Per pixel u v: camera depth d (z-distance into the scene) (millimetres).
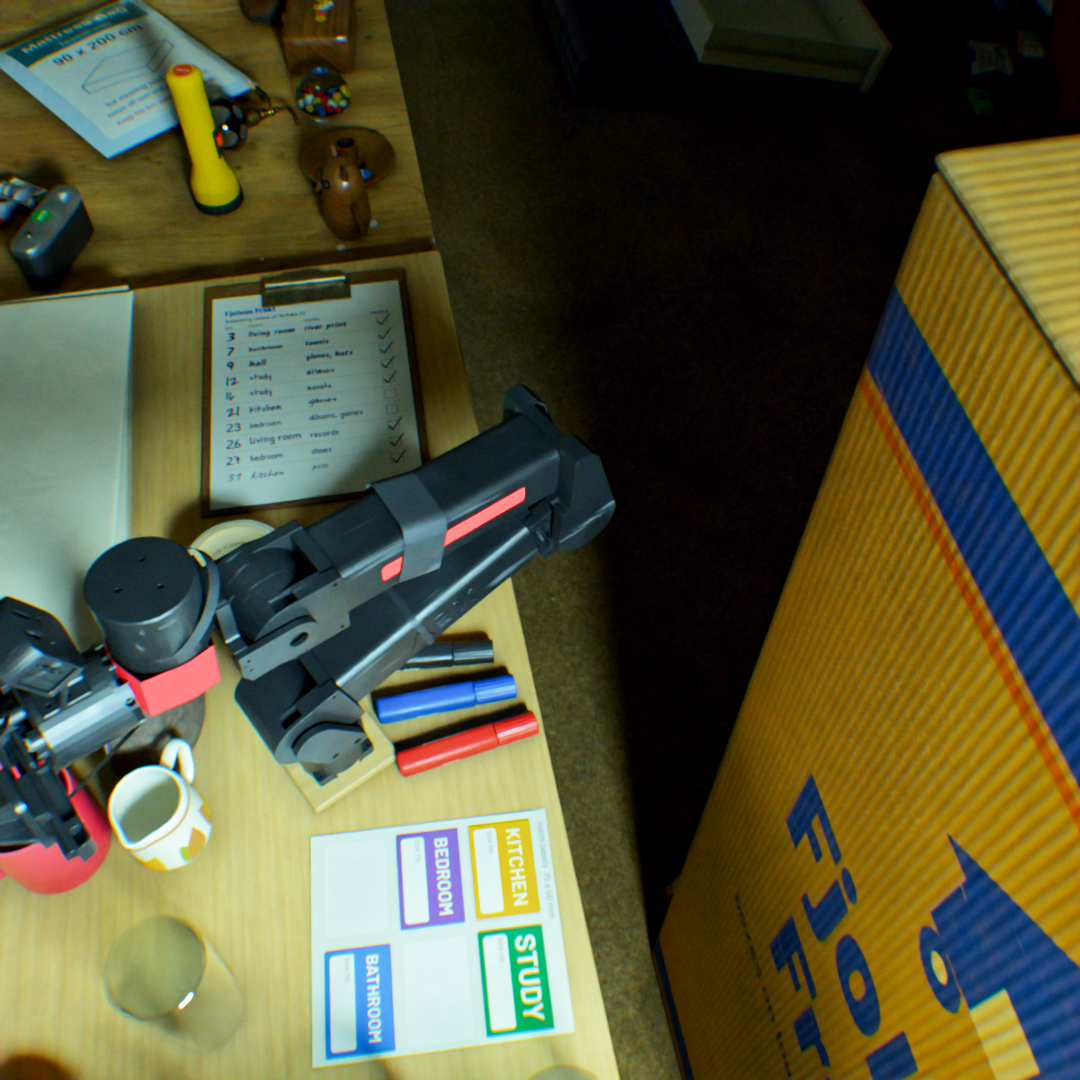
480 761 931
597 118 2699
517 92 2759
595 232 2457
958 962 562
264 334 1212
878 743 621
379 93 1545
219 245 1361
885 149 2635
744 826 942
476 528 782
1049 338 404
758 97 2752
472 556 834
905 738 584
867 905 679
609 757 1739
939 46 2887
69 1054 799
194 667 665
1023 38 2872
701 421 2141
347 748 853
